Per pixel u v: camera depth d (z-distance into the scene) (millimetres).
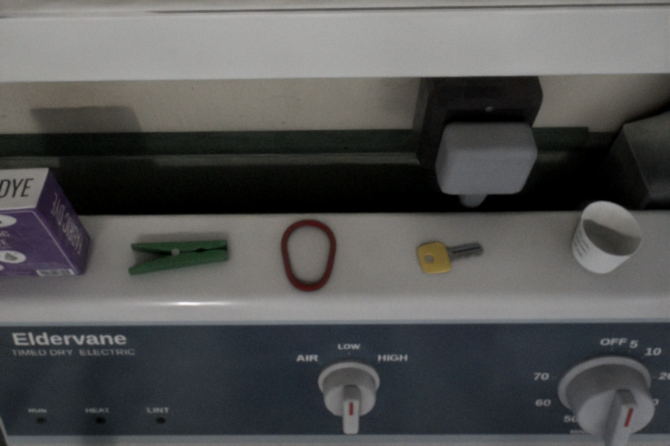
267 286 478
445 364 494
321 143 587
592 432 488
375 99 550
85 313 476
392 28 117
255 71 126
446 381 503
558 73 127
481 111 472
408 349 487
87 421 530
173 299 474
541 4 114
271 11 115
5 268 473
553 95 545
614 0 114
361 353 490
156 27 117
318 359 494
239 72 127
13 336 486
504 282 476
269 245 500
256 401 516
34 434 538
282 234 506
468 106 469
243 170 636
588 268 479
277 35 119
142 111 563
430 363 494
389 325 476
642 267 481
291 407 519
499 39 119
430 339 482
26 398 518
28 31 118
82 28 117
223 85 536
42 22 116
